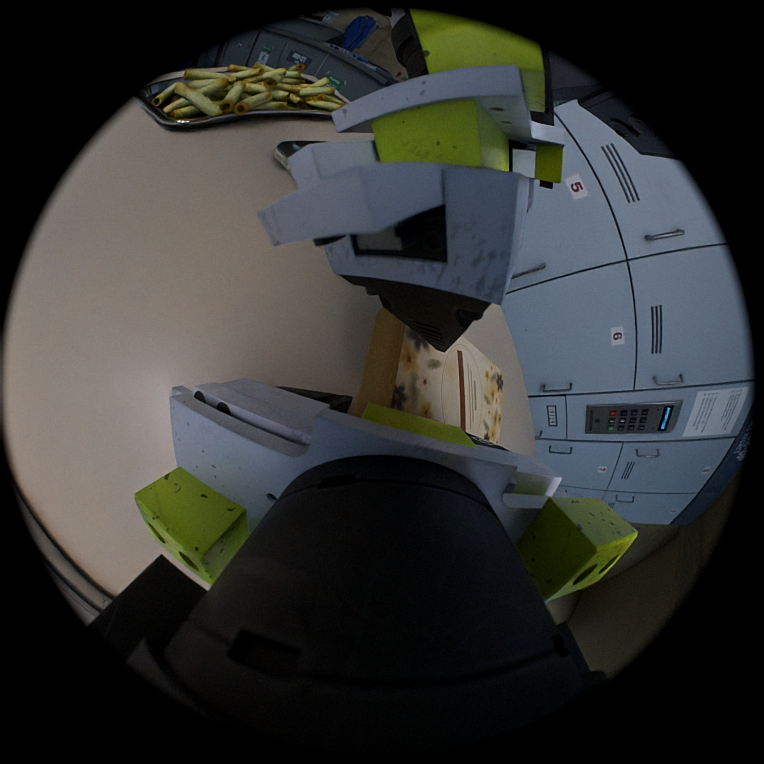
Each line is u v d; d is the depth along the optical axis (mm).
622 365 318
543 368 535
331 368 139
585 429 511
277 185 112
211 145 65
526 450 422
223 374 98
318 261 136
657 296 158
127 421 59
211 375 93
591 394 442
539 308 442
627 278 208
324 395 109
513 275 414
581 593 2192
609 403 398
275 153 99
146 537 51
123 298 55
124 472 53
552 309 414
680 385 161
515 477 57
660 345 195
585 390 452
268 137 97
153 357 71
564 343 439
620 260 200
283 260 120
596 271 266
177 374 81
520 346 556
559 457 665
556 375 511
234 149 81
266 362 113
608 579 1234
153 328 71
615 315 280
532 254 364
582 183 157
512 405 349
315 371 132
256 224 106
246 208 100
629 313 244
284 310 121
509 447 336
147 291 66
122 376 58
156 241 63
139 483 58
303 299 129
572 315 379
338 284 145
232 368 101
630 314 243
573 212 221
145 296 65
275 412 54
